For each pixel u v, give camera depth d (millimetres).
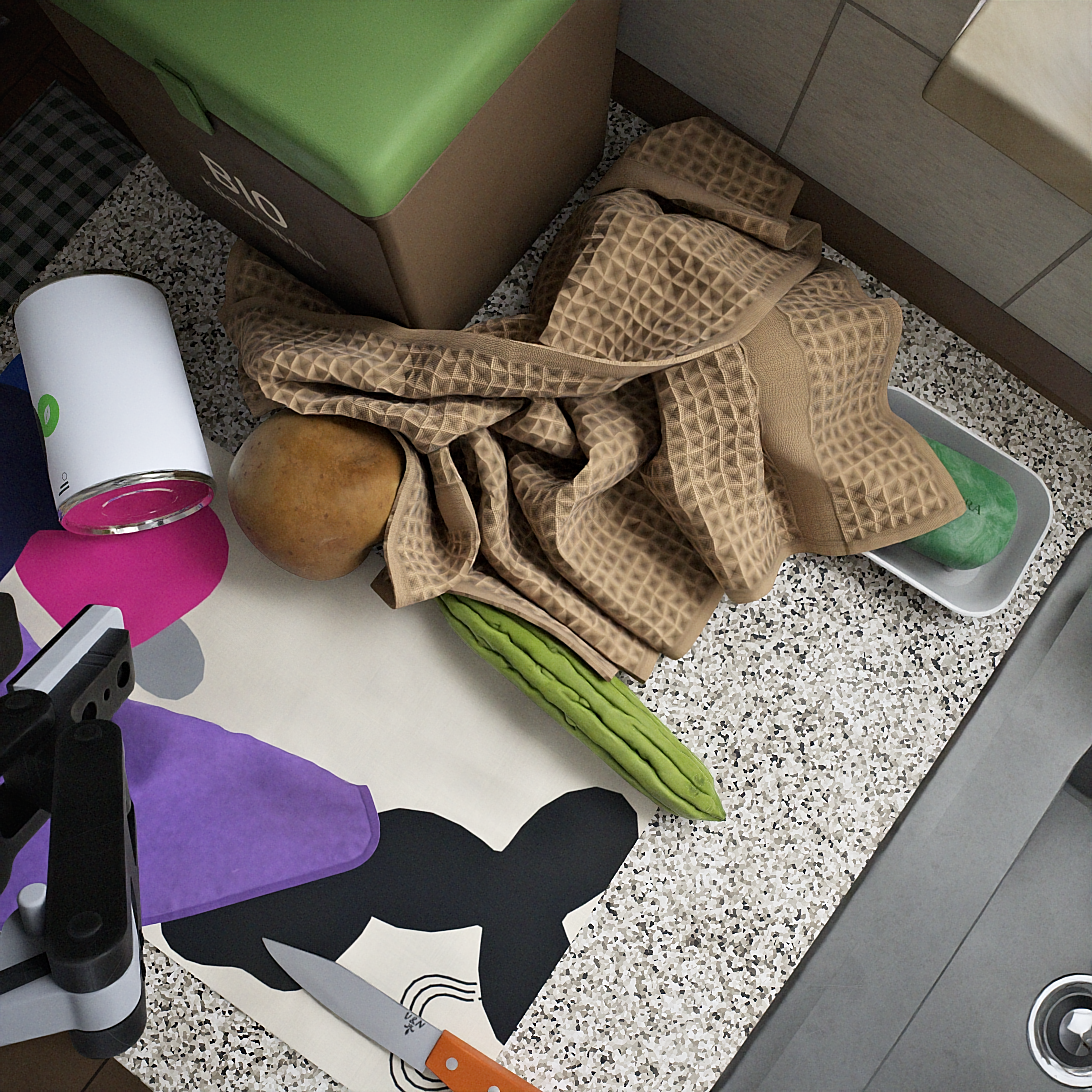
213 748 446
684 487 425
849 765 458
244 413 485
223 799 449
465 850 449
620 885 448
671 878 449
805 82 428
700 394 419
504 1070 427
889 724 461
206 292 496
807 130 455
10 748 166
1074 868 614
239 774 449
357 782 453
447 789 453
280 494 404
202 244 501
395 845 449
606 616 455
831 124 441
